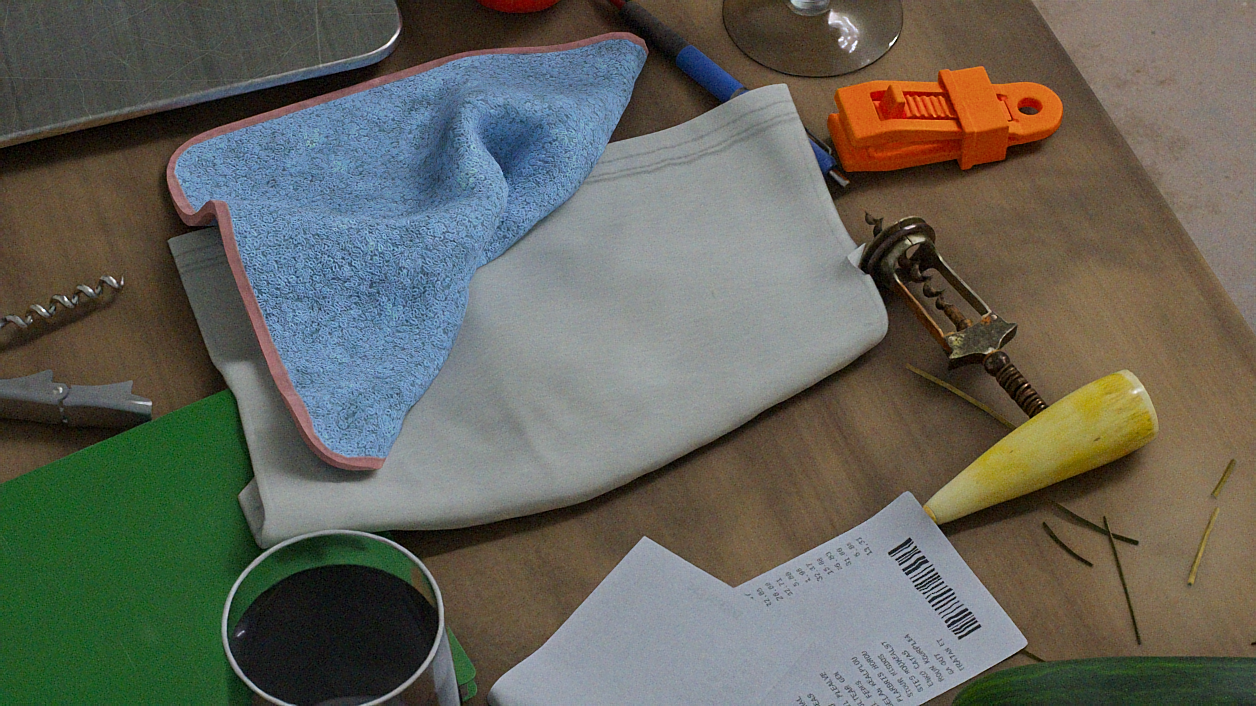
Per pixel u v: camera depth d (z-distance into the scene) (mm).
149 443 1060
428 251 1086
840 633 1022
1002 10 1210
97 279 1111
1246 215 2348
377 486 1042
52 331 1107
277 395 1066
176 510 1041
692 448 1065
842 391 1088
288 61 1169
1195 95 2430
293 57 1170
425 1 1215
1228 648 1018
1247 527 1049
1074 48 2464
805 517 1053
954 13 1209
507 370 1071
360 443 1041
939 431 1077
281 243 1088
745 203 1142
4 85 1162
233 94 1163
